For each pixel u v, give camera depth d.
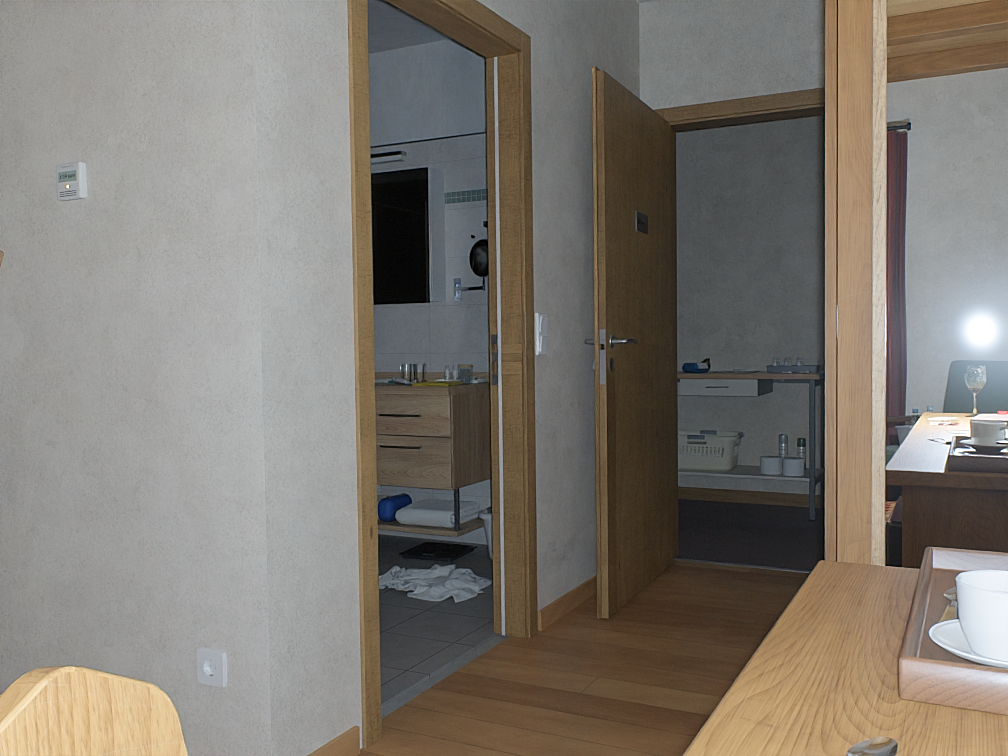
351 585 2.360
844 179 1.631
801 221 5.717
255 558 2.091
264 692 2.096
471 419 4.507
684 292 6.070
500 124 3.234
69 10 2.289
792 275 5.755
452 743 2.424
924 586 0.954
